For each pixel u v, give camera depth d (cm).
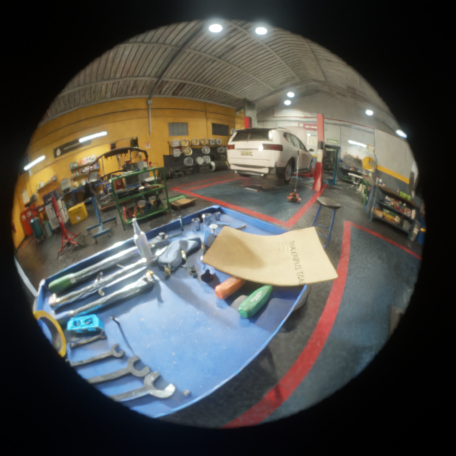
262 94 637.1
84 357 8.8
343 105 434.0
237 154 371.6
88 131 337.1
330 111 532.2
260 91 597.7
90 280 27.5
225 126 826.6
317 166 386.5
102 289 25.8
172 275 32.1
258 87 553.6
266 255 35.5
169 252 36.1
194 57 270.0
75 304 19.2
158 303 24.9
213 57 280.9
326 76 274.5
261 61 316.8
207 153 756.4
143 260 33.7
